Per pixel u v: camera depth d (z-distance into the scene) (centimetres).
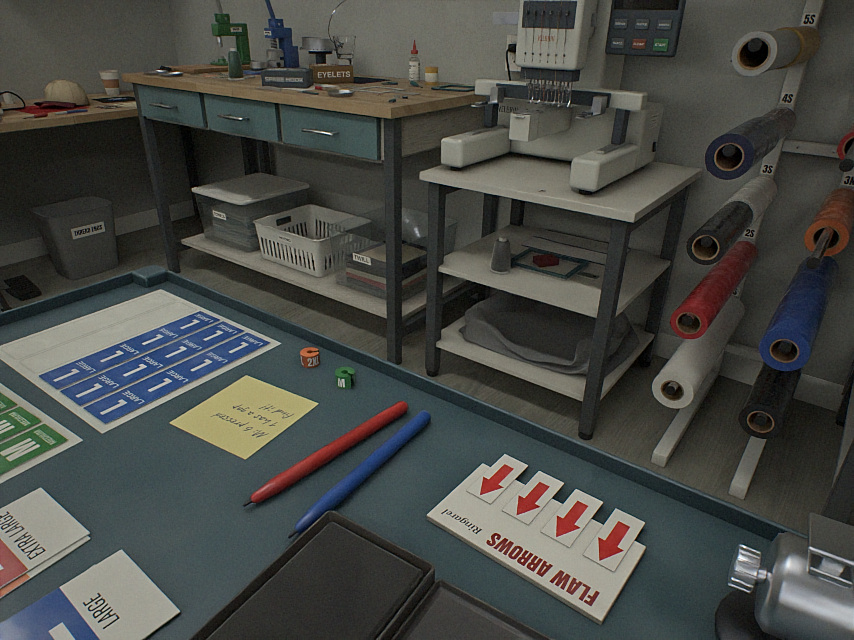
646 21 149.3
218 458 40.2
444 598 30.5
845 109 168.5
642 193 162.7
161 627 29.2
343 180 295.1
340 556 31.4
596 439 183.0
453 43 233.1
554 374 189.3
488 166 188.4
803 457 177.0
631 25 152.1
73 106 260.7
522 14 153.2
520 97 179.3
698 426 189.6
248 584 29.5
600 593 30.8
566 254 203.7
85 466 39.3
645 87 197.5
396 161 184.9
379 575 30.4
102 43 304.8
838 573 24.8
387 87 215.6
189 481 38.2
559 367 191.9
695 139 194.2
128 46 315.3
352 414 44.8
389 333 213.4
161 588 31.1
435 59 240.3
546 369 191.9
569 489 38.1
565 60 151.0
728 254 178.1
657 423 190.7
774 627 25.9
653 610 30.4
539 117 166.7
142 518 35.4
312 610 28.5
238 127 219.8
